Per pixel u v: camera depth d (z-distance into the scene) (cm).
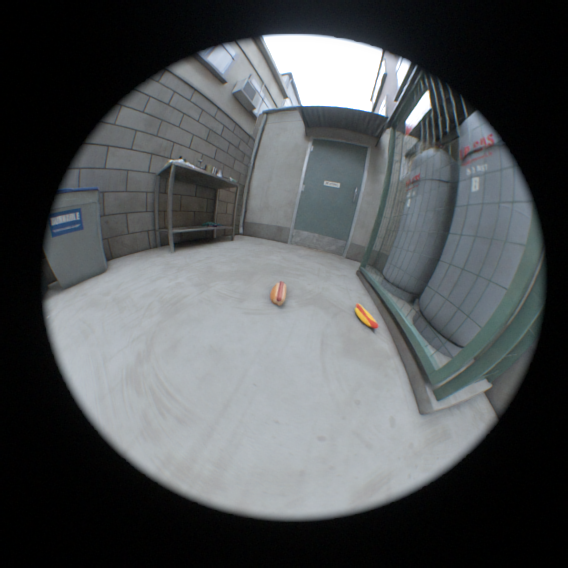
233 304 40.9
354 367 25.3
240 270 68.6
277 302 45.8
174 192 74.5
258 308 42.2
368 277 76.4
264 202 179.4
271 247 145.6
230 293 46.4
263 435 9.6
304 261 112.5
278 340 31.3
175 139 39.3
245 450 6.4
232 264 74.7
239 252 103.0
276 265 88.0
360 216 151.4
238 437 8.2
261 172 157.4
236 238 171.5
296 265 96.7
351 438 9.0
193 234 121.9
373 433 9.0
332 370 24.5
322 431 11.0
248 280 59.6
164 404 7.7
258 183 167.1
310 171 141.6
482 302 10.8
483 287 10.8
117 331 12.1
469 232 14.4
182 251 81.0
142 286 31.5
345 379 22.1
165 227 82.4
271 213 184.7
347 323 42.6
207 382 15.8
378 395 17.1
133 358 10.7
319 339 34.0
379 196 130.1
